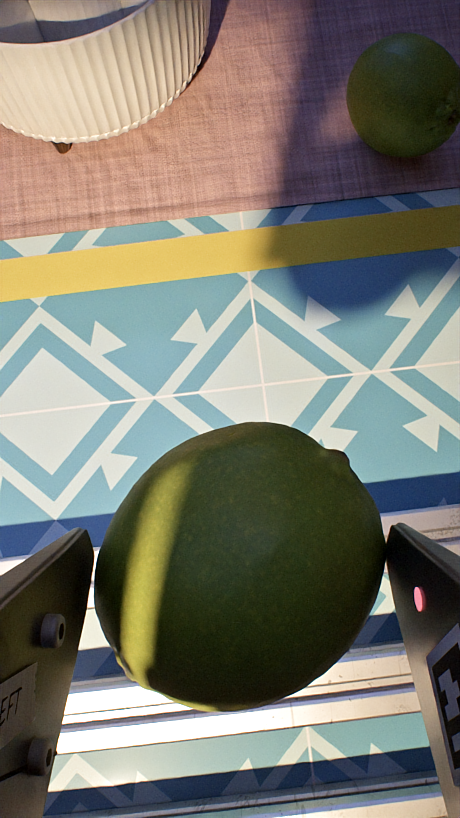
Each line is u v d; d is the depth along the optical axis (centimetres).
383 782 33.3
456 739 10.9
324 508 13.4
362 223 38.9
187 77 36.9
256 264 38.6
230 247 38.8
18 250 39.0
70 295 38.5
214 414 37.3
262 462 13.7
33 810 11.3
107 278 38.6
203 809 33.0
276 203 39.0
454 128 34.7
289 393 37.4
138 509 14.1
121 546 14.0
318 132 39.7
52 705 12.3
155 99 35.9
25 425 37.3
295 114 39.9
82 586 14.2
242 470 13.6
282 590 12.7
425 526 33.2
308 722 31.8
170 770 34.4
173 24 31.9
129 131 39.9
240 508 13.1
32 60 30.0
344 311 38.1
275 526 12.9
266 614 12.7
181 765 34.4
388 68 33.8
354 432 37.0
